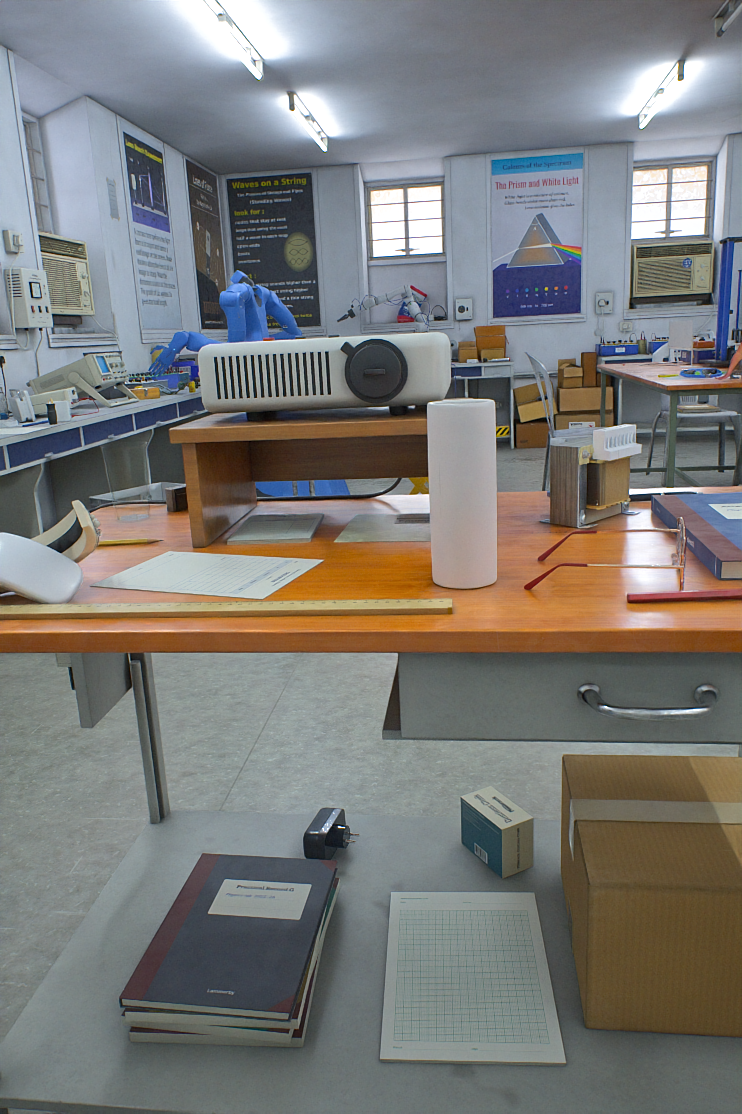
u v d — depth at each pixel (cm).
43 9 358.0
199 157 659.3
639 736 75.1
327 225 731.1
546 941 113.7
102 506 134.2
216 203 725.5
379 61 449.3
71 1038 101.7
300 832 141.6
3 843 178.3
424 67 463.5
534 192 703.3
